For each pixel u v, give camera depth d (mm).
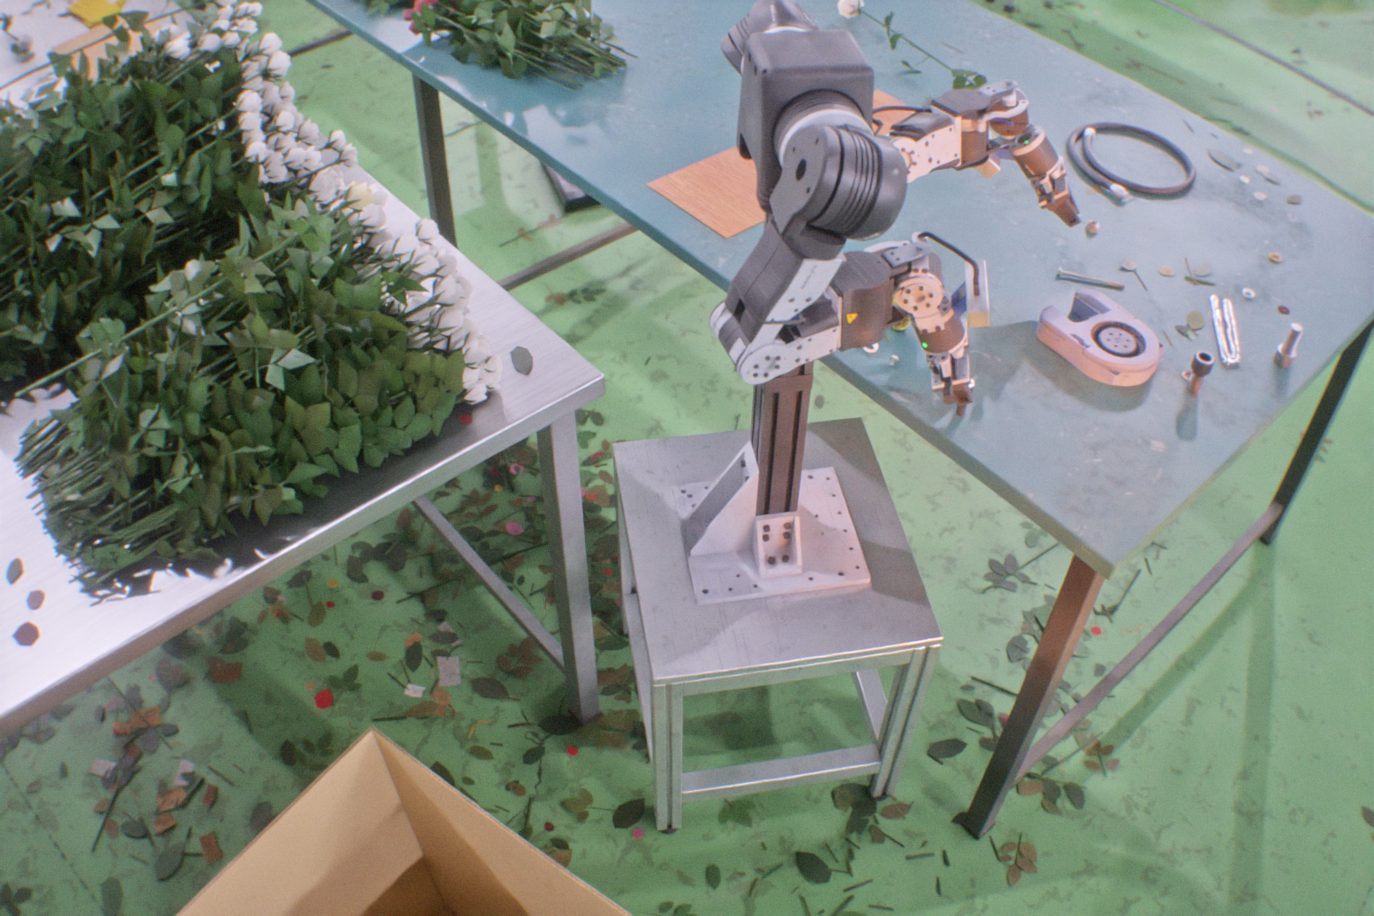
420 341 1383
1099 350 1519
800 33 1208
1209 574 2151
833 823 1918
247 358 1286
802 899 1818
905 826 1914
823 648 1595
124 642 1171
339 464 1365
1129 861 1857
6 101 1979
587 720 2035
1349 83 4064
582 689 1961
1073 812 1928
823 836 1900
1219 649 2171
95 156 1508
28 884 1731
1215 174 1941
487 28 2126
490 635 2172
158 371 1220
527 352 1509
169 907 1738
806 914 1800
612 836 1892
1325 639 2184
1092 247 1753
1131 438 1458
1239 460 2542
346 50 3867
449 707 2057
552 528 1686
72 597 1207
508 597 2086
